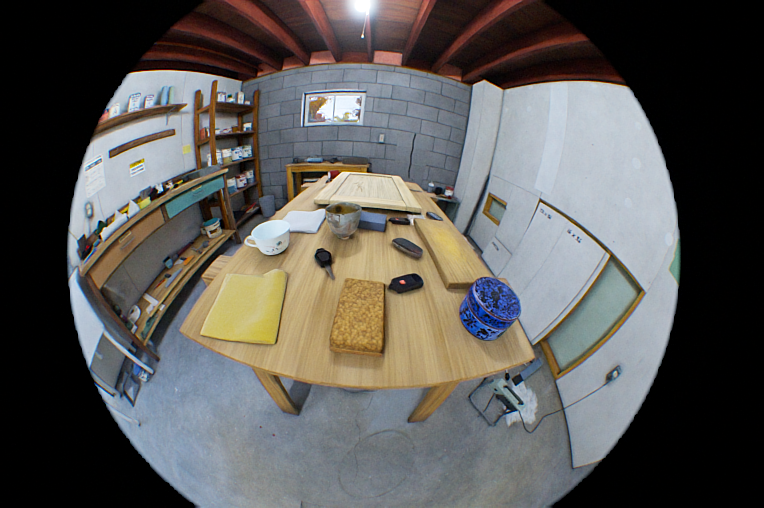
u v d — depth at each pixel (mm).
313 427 531
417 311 279
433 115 1649
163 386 305
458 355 213
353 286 272
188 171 1001
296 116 1636
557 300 783
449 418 594
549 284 888
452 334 243
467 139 1737
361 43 989
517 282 1255
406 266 375
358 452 454
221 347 171
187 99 532
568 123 484
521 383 679
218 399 474
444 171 2089
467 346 225
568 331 687
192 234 1273
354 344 196
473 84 1325
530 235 1157
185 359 550
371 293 264
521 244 1263
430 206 739
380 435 536
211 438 263
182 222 1094
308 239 425
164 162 645
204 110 764
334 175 988
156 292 651
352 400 682
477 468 305
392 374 191
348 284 274
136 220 335
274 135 1754
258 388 622
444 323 261
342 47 1066
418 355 214
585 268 575
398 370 196
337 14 438
